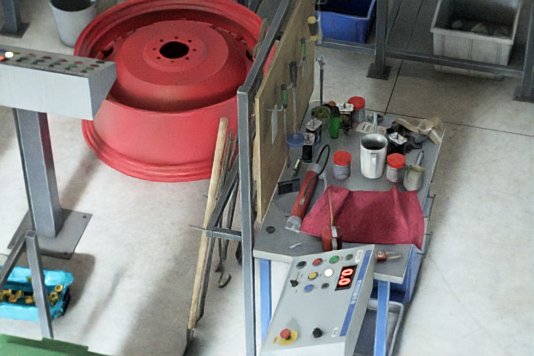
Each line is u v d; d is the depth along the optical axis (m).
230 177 6.002
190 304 6.710
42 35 8.254
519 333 6.556
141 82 7.253
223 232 5.770
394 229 5.842
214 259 6.923
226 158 5.878
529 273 6.832
